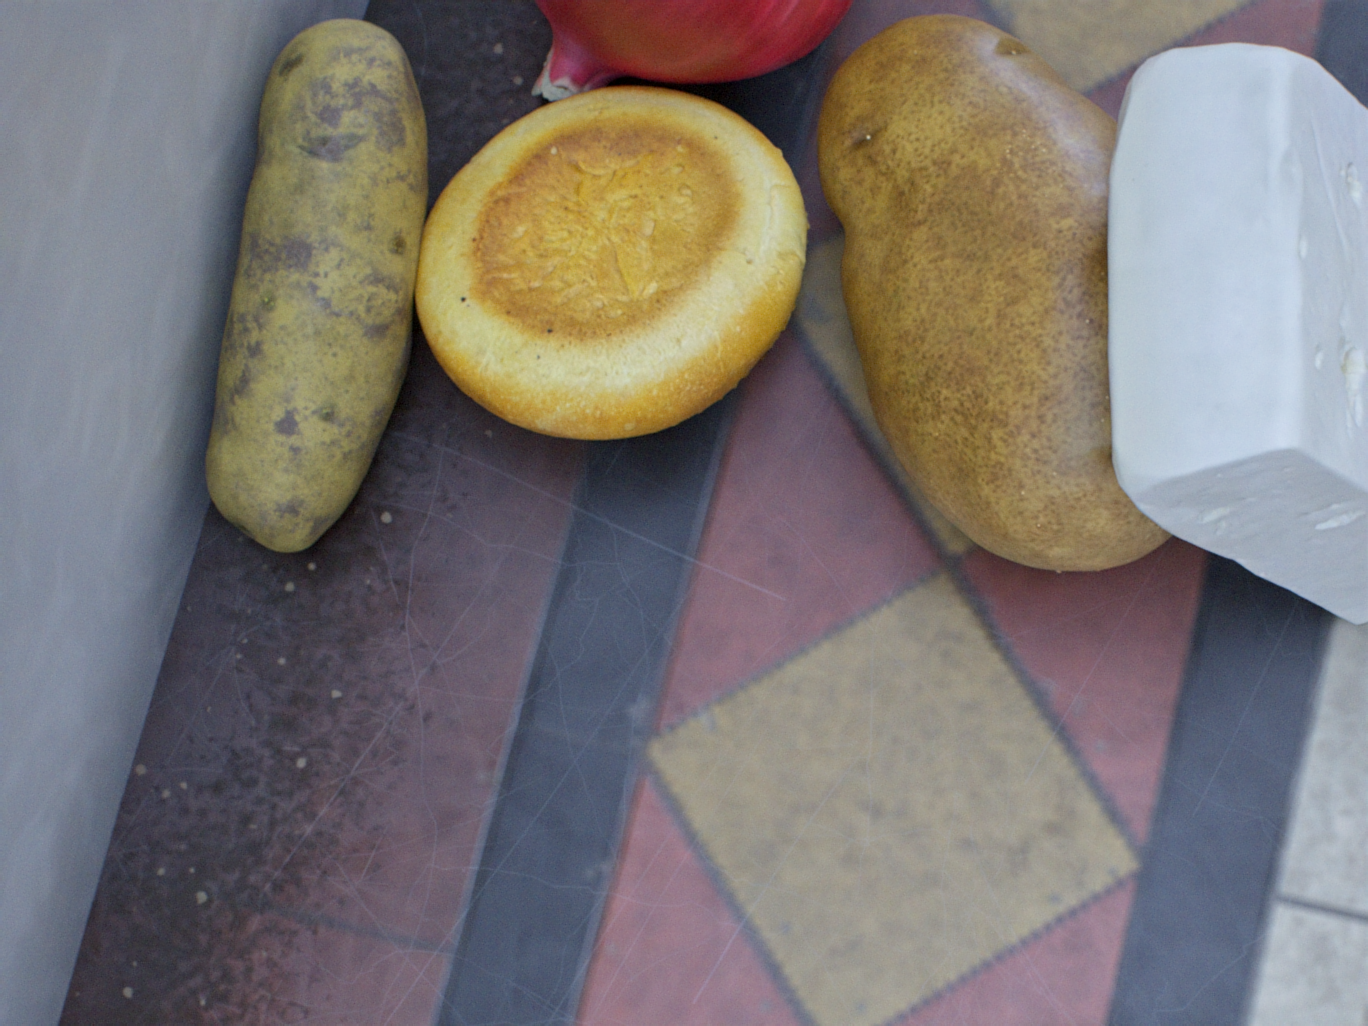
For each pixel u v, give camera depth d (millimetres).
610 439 529
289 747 515
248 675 518
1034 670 519
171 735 516
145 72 433
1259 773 515
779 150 515
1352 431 442
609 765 515
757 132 511
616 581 523
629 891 510
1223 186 437
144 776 514
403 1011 504
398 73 490
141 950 507
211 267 492
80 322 432
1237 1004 506
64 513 446
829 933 508
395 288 494
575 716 517
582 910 509
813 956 507
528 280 498
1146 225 443
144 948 507
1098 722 517
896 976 506
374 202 487
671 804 513
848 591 523
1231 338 431
